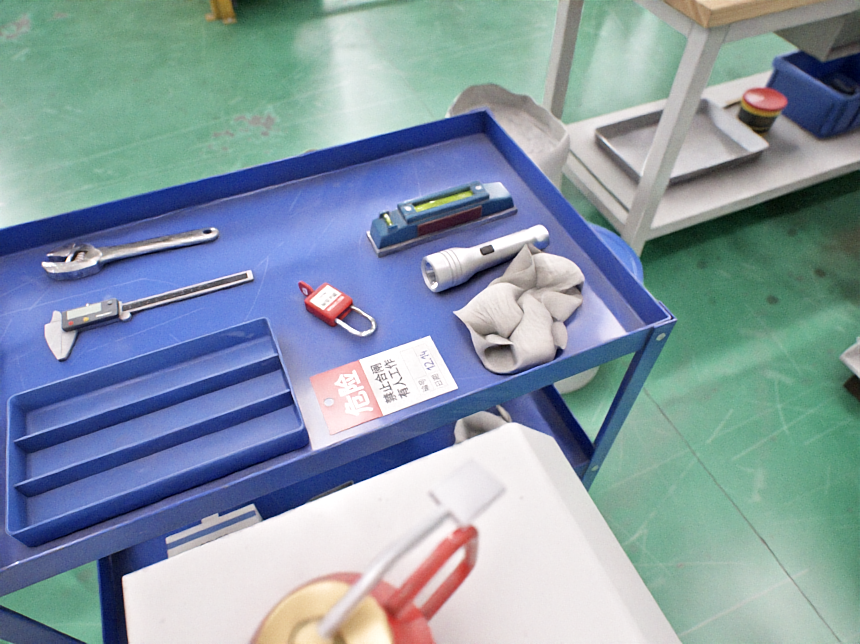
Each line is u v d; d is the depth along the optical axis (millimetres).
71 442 583
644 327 624
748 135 1892
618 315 686
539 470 365
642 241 1697
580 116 2374
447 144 894
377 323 680
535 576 326
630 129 1961
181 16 2931
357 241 764
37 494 549
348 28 2846
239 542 338
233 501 541
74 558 503
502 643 305
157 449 572
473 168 858
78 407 608
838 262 1864
